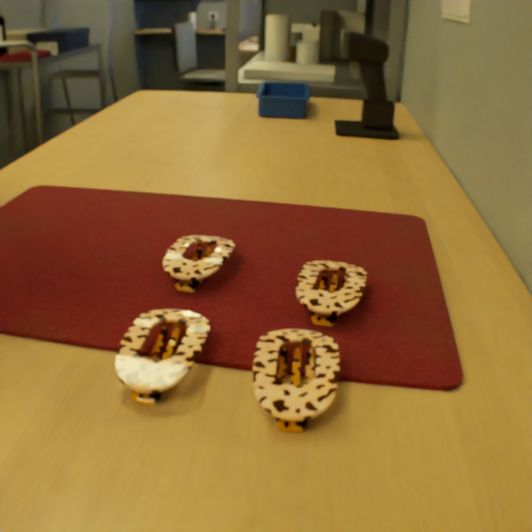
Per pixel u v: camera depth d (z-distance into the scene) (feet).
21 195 2.271
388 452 1.072
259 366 1.196
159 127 3.448
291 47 6.472
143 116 3.737
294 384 1.230
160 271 1.701
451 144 2.851
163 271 1.702
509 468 1.026
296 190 2.445
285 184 2.513
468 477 1.009
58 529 0.873
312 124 3.640
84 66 13.590
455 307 1.586
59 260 1.744
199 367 1.305
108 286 1.606
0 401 1.153
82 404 1.166
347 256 1.838
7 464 0.993
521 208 1.814
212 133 3.331
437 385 1.244
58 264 1.719
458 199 2.431
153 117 3.711
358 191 2.465
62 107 12.612
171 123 3.554
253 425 1.135
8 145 10.374
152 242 1.886
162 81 18.894
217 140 3.183
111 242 1.877
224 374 1.285
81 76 11.145
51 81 11.893
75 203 2.198
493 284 1.720
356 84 4.922
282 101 3.708
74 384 1.224
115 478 0.987
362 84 4.943
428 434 1.118
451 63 2.896
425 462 1.047
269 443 1.090
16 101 10.484
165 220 2.062
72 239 1.889
